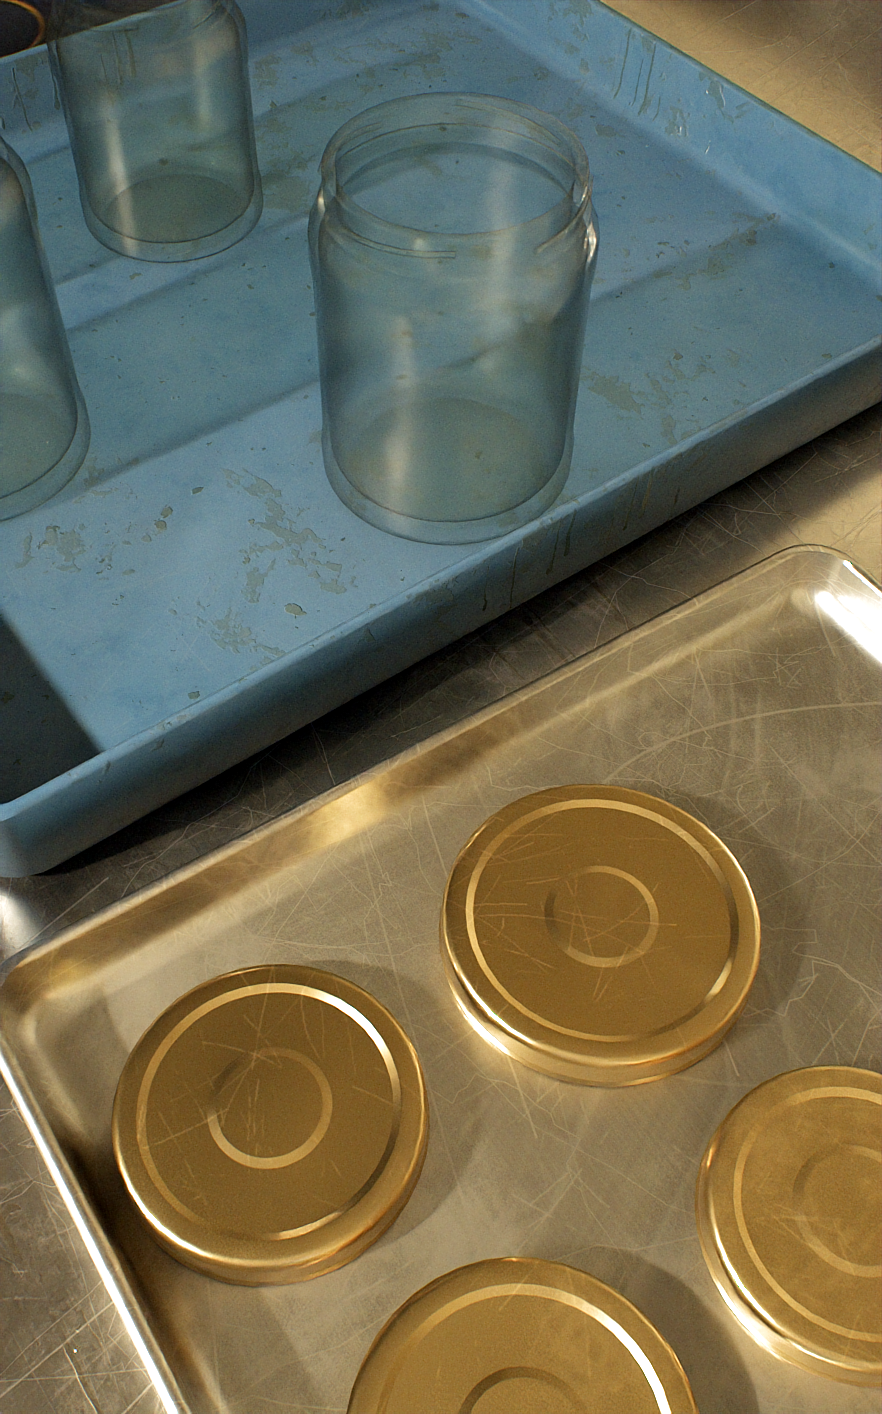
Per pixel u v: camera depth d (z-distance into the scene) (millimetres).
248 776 350
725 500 411
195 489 406
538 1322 258
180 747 325
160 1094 285
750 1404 259
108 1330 271
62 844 323
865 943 317
